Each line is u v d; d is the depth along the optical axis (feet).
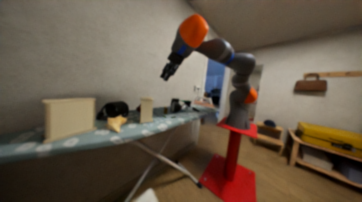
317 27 3.913
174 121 1.604
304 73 4.540
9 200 1.262
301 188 2.846
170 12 2.661
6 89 1.153
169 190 2.508
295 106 4.758
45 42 1.303
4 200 1.236
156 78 2.612
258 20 3.785
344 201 2.575
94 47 1.656
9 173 1.237
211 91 19.259
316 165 3.448
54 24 1.336
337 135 3.023
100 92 1.792
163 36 2.600
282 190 2.741
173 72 1.303
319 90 4.018
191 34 1.185
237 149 2.771
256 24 4.014
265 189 2.732
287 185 2.906
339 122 3.884
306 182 3.059
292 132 4.344
